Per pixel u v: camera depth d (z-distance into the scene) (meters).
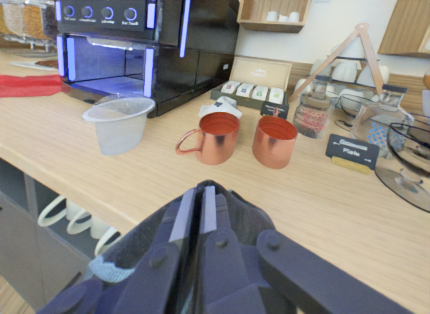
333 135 0.268
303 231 0.152
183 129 0.312
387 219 0.174
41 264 0.292
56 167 0.191
